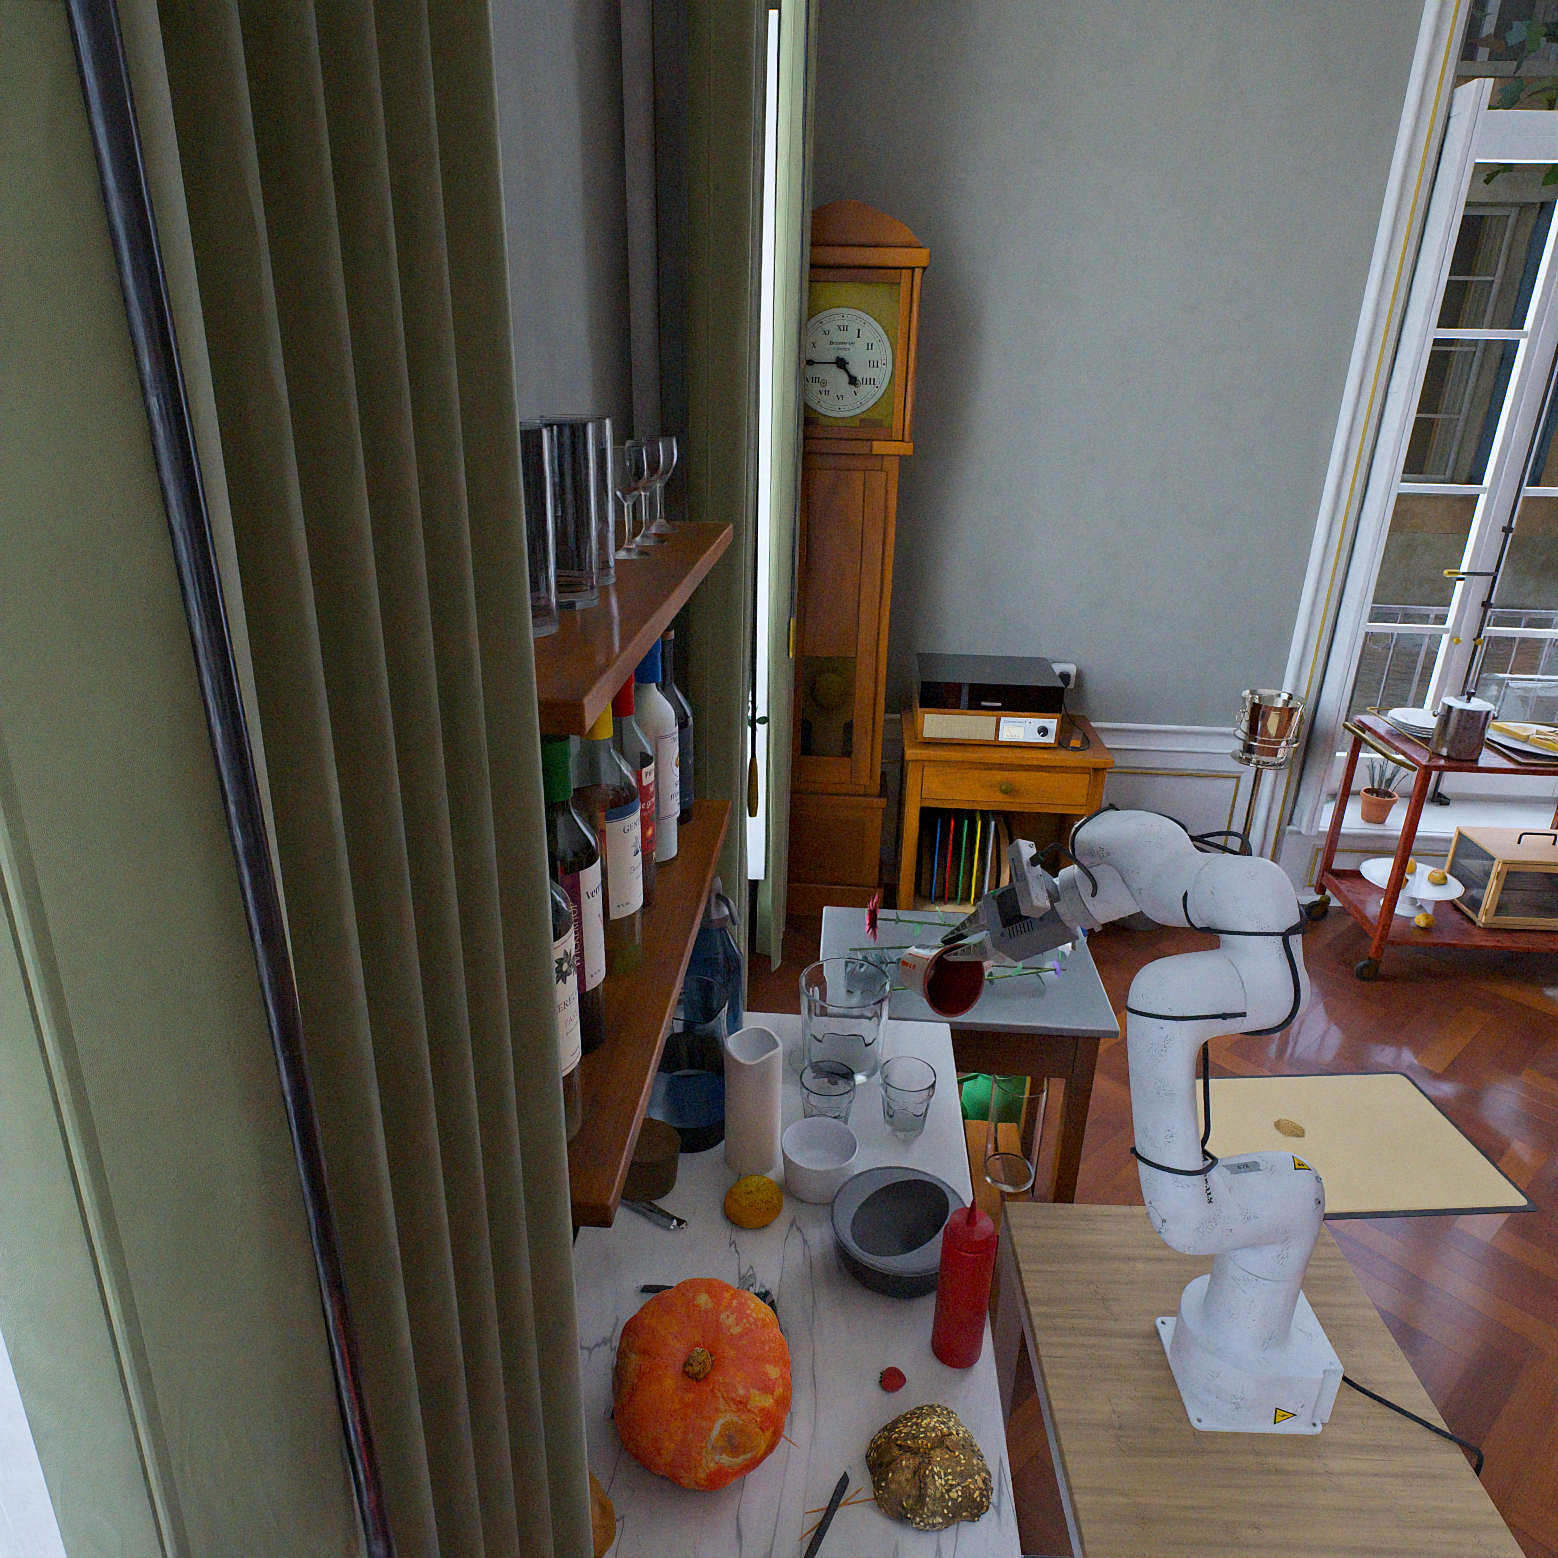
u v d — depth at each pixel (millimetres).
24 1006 261
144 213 226
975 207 3076
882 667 3324
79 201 221
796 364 2683
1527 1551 1712
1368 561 3274
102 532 240
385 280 347
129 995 274
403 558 381
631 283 1460
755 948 3440
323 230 311
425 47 355
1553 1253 2302
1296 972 960
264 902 288
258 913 288
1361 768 3928
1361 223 3024
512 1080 518
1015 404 3270
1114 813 1184
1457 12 2802
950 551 3452
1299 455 3268
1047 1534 1721
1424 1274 2240
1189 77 2921
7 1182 271
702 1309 1022
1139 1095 971
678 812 1309
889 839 3853
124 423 237
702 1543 939
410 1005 413
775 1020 1695
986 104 2978
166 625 254
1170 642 3514
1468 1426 1916
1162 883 1080
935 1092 1534
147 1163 290
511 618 493
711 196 1316
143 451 241
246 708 278
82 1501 308
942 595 3508
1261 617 3462
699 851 1360
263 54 293
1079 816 3436
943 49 2937
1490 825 3762
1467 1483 987
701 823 1444
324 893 351
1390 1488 981
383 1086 426
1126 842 1108
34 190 216
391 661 394
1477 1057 2967
